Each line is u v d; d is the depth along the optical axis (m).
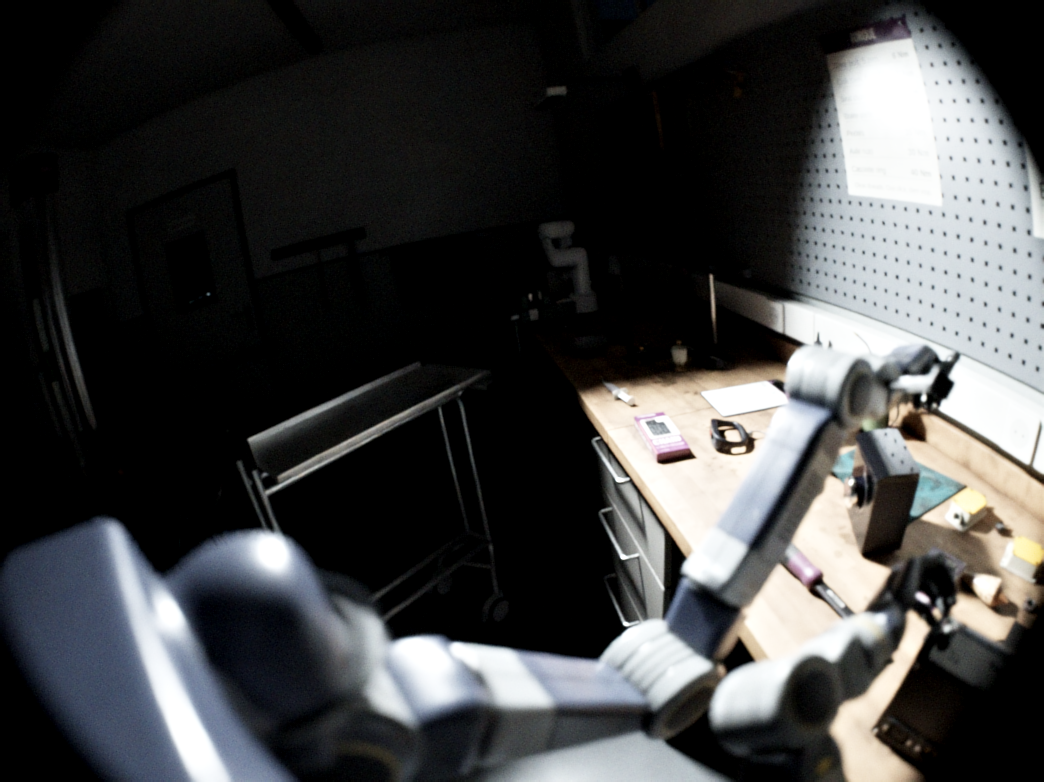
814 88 0.923
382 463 3.276
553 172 3.573
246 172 3.246
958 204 0.623
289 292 3.594
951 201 0.640
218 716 0.125
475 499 2.723
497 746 0.260
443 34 3.111
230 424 2.105
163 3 1.392
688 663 0.370
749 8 1.026
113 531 0.196
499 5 2.737
